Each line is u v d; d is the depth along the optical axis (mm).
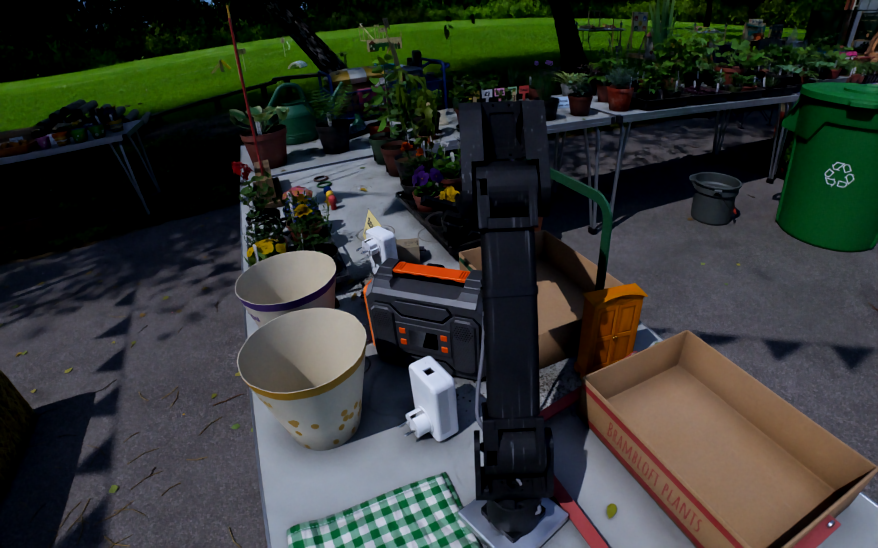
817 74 2997
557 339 710
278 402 518
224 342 1940
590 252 2456
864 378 1487
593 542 460
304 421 549
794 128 2392
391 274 696
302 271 821
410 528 499
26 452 1407
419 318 681
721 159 3785
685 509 454
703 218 2677
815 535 394
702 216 2678
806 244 2392
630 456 533
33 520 1188
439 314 657
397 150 1516
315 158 1873
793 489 489
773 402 542
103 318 2144
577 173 3567
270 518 516
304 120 2081
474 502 509
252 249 869
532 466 430
